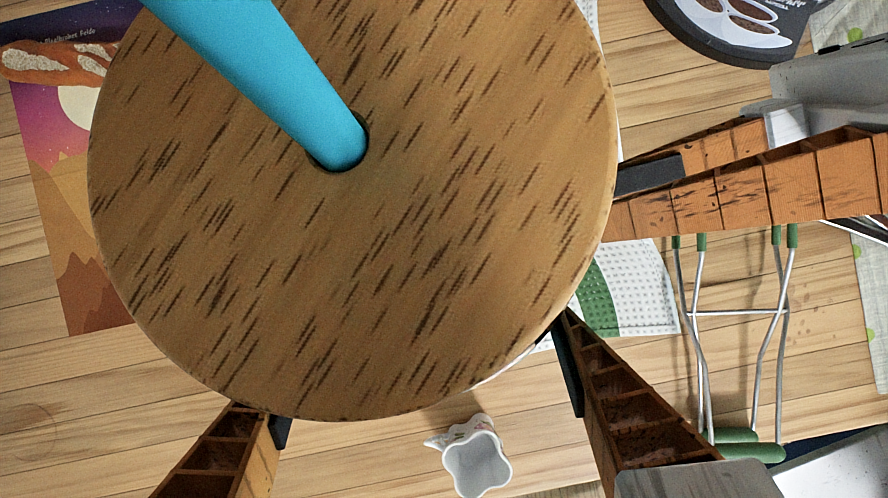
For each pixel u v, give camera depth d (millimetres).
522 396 535
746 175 125
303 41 86
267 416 133
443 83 83
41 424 551
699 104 520
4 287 547
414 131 83
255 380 81
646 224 137
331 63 86
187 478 120
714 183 128
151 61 89
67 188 541
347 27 86
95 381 547
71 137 539
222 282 83
